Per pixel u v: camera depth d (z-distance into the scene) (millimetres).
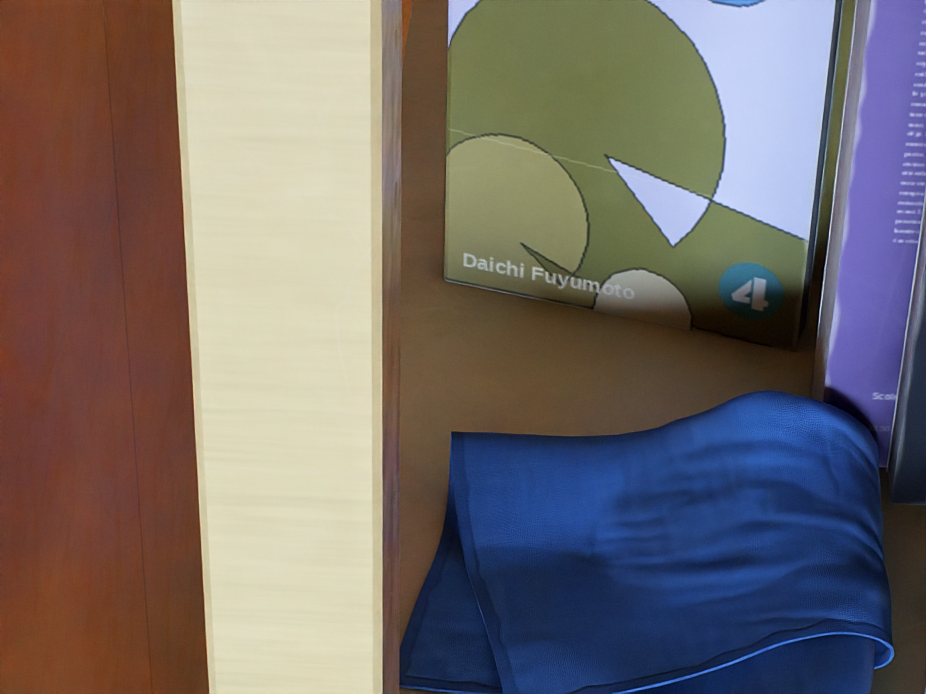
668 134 725
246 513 428
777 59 700
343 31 375
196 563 963
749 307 747
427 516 681
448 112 747
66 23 664
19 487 630
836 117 750
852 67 659
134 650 823
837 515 649
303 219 394
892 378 686
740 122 715
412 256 792
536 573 654
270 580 436
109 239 743
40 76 634
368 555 431
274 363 410
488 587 650
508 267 769
